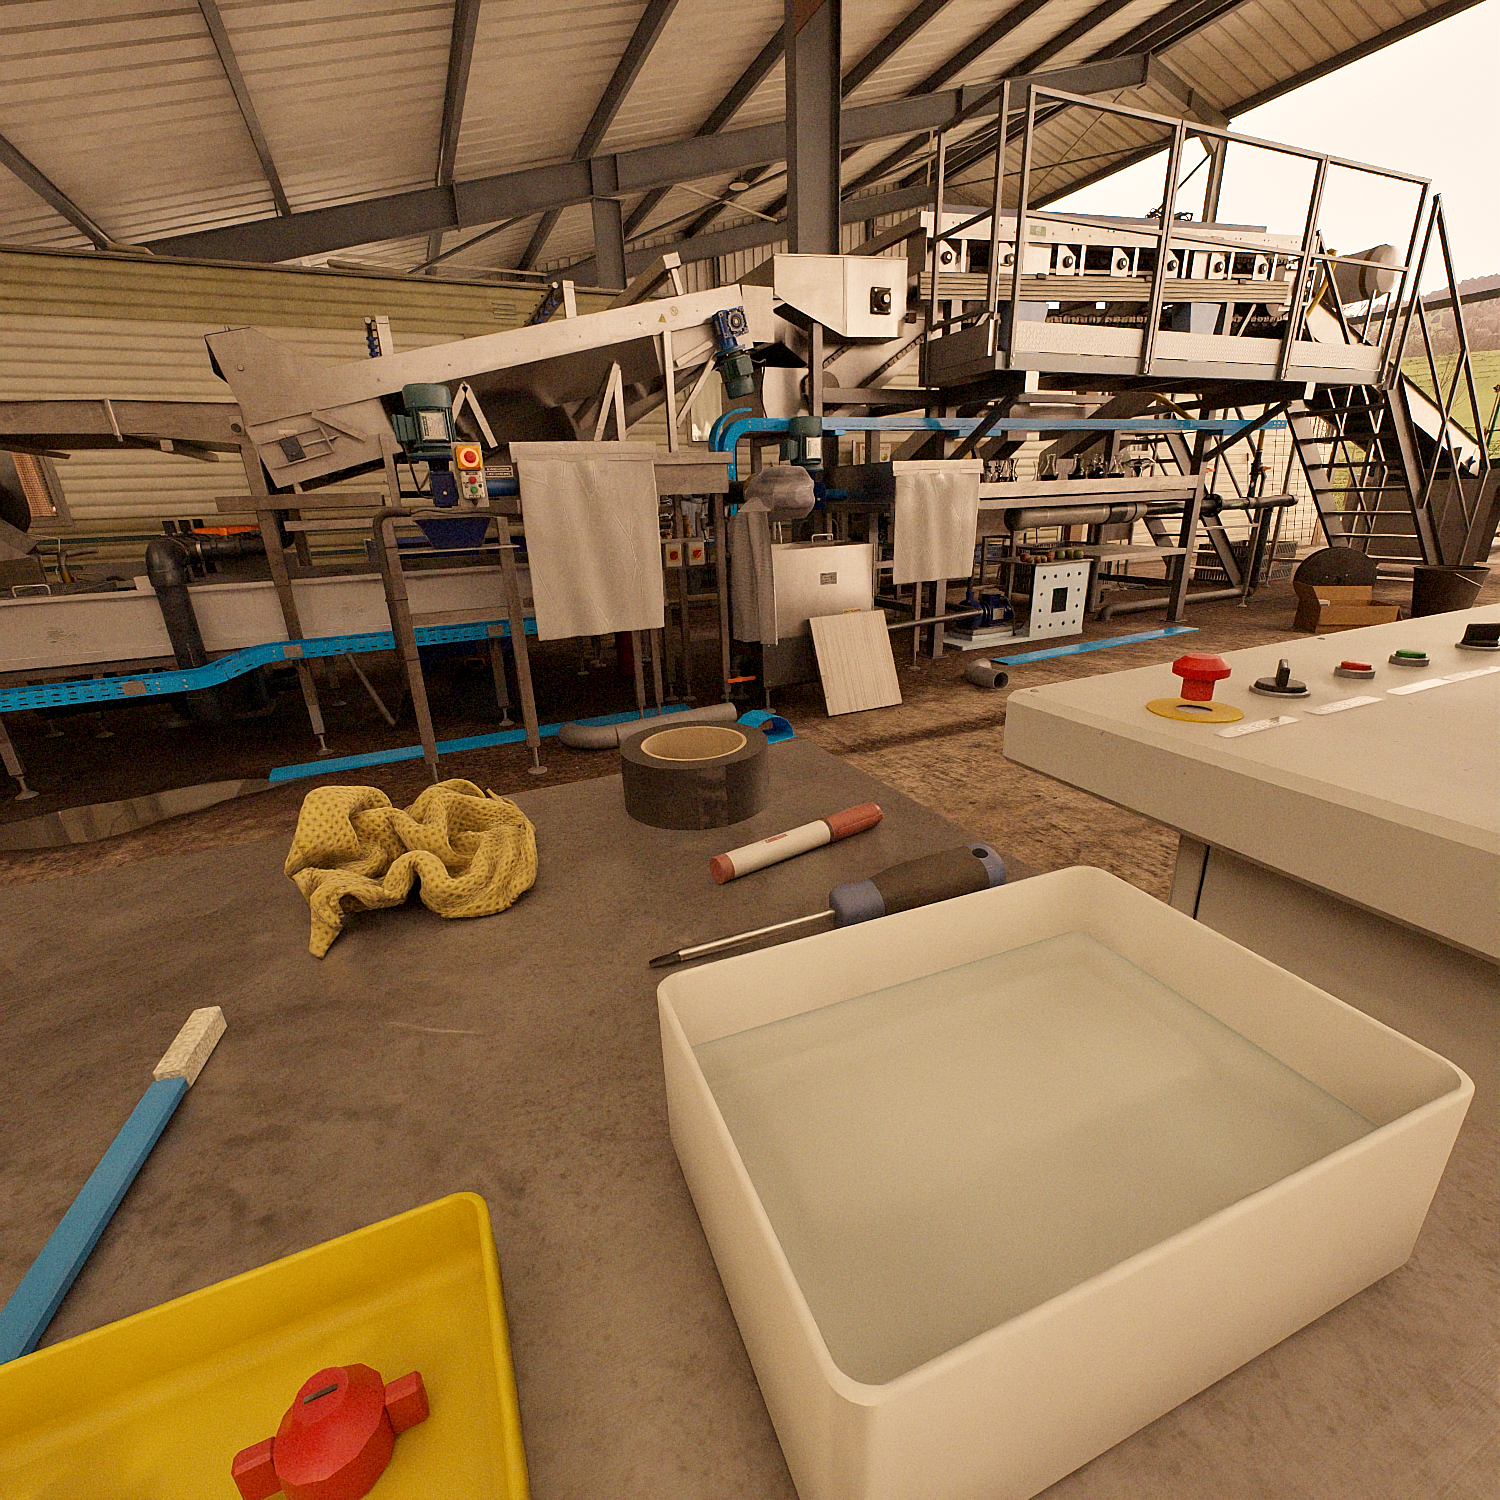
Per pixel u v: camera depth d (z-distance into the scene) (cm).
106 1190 25.1
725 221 1696.1
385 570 266.1
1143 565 985.7
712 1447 18.4
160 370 541.6
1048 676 439.3
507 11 677.5
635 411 369.6
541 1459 18.3
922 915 28.8
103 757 357.1
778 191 1584.3
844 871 46.0
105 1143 28.0
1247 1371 19.5
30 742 386.0
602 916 42.0
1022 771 295.7
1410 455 547.7
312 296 565.1
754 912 41.9
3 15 509.4
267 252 916.1
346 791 46.3
